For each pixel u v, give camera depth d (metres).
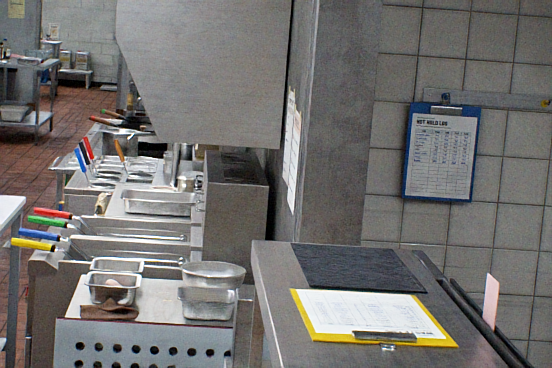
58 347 3.215
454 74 3.688
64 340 3.212
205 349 3.235
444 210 3.755
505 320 3.824
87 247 4.238
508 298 3.813
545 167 3.751
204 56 3.736
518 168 3.747
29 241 3.947
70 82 21.237
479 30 3.670
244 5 3.718
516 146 3.735
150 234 4.656
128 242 4.243
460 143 3.690
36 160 11.940
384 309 1.973
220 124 3.773
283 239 3.526
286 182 3.533
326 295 2.038
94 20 21.091
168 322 3.306
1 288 6.878
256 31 3.733
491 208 3.763
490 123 3.719
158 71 3.736
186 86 3.748
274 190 3.994
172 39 3.722
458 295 2.083
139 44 3.719
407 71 3.678
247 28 3.730
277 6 3.724
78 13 21.056
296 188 3.237
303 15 3.373
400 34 3.659
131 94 8.931
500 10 3.664
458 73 3.688
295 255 2.360
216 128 3.775
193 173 5.983
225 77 3.750
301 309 1.935
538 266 3.801
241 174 4.052
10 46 16.011
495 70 3.693
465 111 3.676
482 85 3.698
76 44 21.141
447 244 3.773
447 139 3.686
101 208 5.514
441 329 1.877
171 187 5.311
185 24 3.717
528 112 3.720
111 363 3.218
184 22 3.716
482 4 3.658
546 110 3.722
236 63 3.745
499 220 3.770
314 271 2.216
